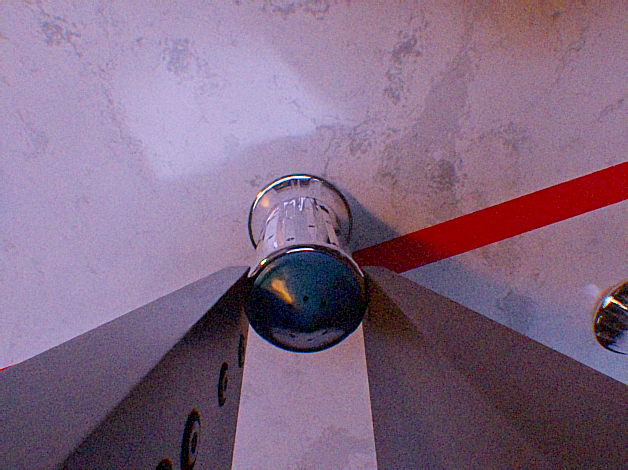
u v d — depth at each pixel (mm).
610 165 160
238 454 202
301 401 192
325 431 200
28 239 155
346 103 145
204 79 139
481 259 171
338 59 140
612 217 168
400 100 146
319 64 140
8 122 140
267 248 100
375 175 155
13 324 168
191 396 54
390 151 152
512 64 144
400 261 169
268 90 142
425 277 172
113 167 148
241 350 94
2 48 132
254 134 147
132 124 143
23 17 129
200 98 141
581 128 154
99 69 136
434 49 140
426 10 136
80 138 143
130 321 57
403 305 67
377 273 100
